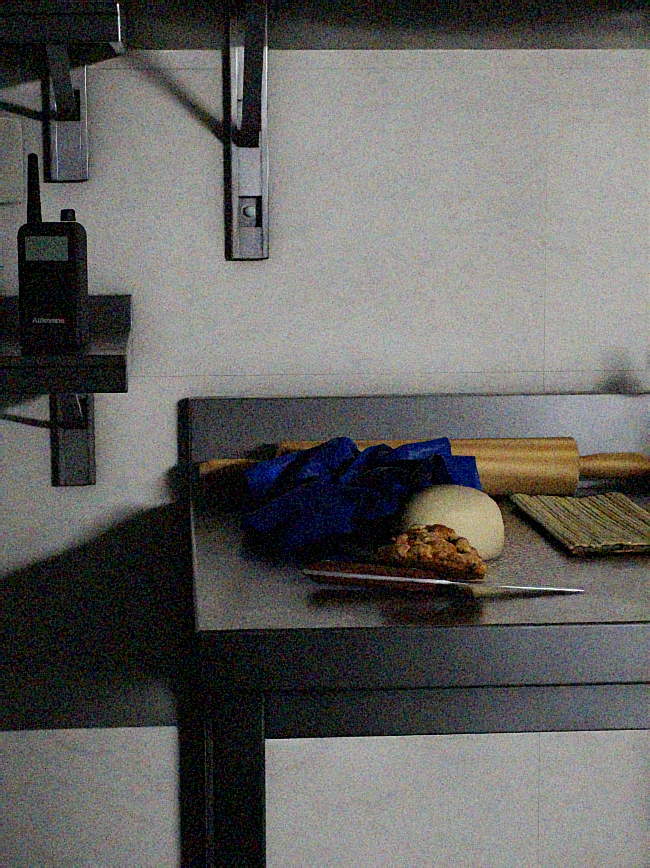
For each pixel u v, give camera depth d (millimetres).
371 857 2147
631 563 1713
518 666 1507
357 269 2050
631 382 2089
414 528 1609
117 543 2075
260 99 1930
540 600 1578
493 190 2048
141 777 2115
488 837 2153
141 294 2038
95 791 2113
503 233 2055
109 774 2112
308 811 2134
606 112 2044
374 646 1496
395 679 1501
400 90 2026
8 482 2057
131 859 2128
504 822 2152
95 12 1748
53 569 2074
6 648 2083
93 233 2025
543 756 2144
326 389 2066
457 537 1593
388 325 2061
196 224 2031
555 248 2062
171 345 2048
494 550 1728
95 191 2018
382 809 2140
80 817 2116
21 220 2017
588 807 2156
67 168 1998
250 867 1528
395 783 2136
